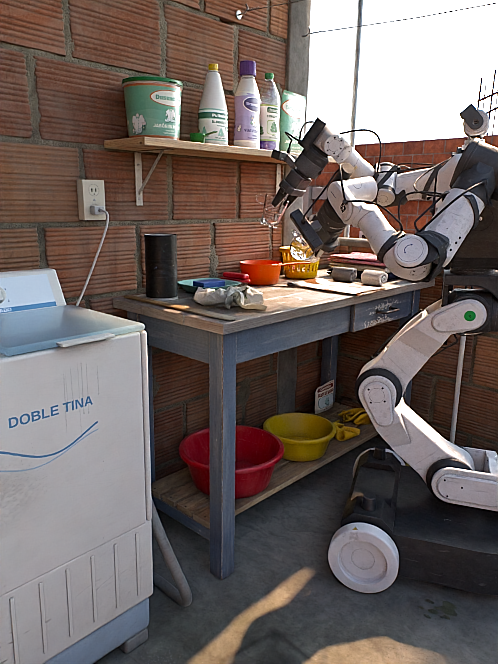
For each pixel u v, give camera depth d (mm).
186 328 1591
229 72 1950
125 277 1777
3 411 1036
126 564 1325
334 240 1600
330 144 1671
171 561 1420
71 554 1205
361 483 1853
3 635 1121
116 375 1207
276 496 2130
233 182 2050
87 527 1223
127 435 1258
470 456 1763
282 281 2149
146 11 1674
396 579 1682
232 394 1549
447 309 1566
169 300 1724
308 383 2637
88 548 1235
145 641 1437
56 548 1174
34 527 1127
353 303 1853
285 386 2487
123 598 1337
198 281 1872
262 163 2146
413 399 2497
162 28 1723
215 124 1774
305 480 2254
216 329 1437
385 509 1677
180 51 1787
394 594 1619
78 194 1601
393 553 1560
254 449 2027
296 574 1695
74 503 1187
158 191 1812
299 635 1463
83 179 1620
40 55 1471
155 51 1716
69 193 1591
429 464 1713
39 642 1186
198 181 1929
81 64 1558
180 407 2052
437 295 2340
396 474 1924
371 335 2590
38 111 1492
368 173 1787
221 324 1421
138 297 1721
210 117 1764
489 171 1288
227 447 1573
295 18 2118
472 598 1611
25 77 1449
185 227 1923
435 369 2399
